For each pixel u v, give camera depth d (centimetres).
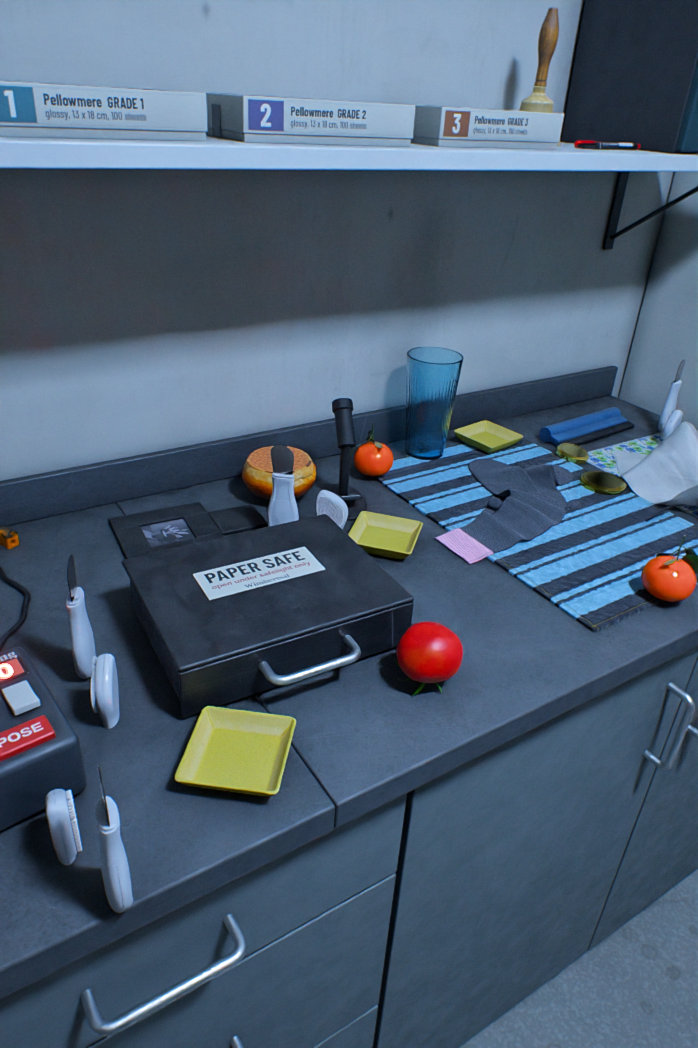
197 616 70.8
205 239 94.1
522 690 73.8
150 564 78.0
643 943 138.5
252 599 73.6
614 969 134.0
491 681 74.7
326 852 67.1
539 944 111.3
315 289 105.9
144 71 82.0
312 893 69.1
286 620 71.0
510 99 109.2
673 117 100.0
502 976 108.8
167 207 89.9
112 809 47.8
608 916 124.1
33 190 81.4
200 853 56.2
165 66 82.9
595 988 130.9
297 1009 78.1
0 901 52.1
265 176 94.6
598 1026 125.5
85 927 50.9
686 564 86.3
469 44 101.7
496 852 87.5
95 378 94.6
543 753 82.2
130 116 65.7
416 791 70.9
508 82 107.7
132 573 76.4
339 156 73.5
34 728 56.6
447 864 81.8
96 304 90.5
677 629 83.9
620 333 147.5
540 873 98.3
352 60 94.0
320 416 116.6
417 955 88.6
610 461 123.2
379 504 106.0
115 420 98.6
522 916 102.0
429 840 76.9
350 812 62.2
